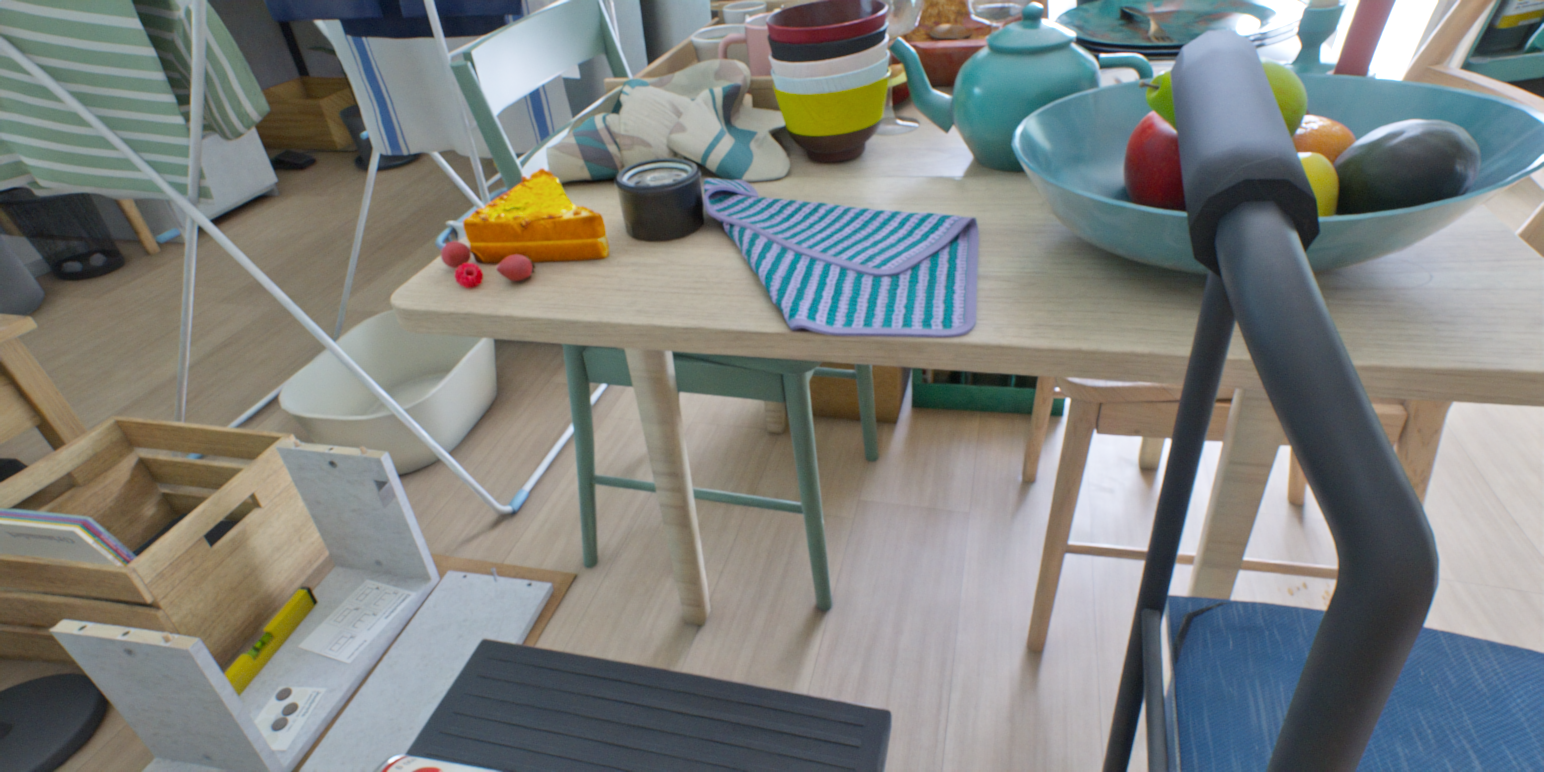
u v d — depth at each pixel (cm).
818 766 63.6
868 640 131.2
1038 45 75.9
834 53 80.4
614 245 77.0
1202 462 157.3
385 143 172.8
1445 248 62.1
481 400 189.3
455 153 349.7
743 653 131.4
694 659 131.3
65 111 136.0
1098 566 139.3
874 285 65.2
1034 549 143.5
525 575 149.0
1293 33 101.2
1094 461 160.2
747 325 63.0
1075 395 102.8
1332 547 138.6
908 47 83.4
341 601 146.1
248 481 141.0
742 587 142.3
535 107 160.7
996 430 170.3
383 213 300.9
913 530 149.5
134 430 158.3
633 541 153.8
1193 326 57.2
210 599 136.4
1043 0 120.9
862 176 85.2
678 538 126.5
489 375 190.9
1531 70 255.6
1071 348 56.6
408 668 133.0
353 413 192.3
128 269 278.0
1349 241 52.3
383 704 128.0
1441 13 230.2
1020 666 125.2
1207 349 43.0
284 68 398.2
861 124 85.1
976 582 138.7
